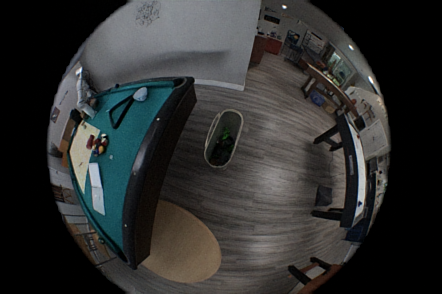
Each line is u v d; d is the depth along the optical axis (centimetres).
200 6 34.2
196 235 56.8
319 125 145.1
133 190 32.4
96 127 49.5
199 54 109.7
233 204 101.0
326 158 119.9
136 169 35.7
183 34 76.3
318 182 106.1
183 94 52.6
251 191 106.1
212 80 154.6
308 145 127.8
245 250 78.8
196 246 53.0
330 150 123.1
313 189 102.9
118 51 71.1
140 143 40.0
